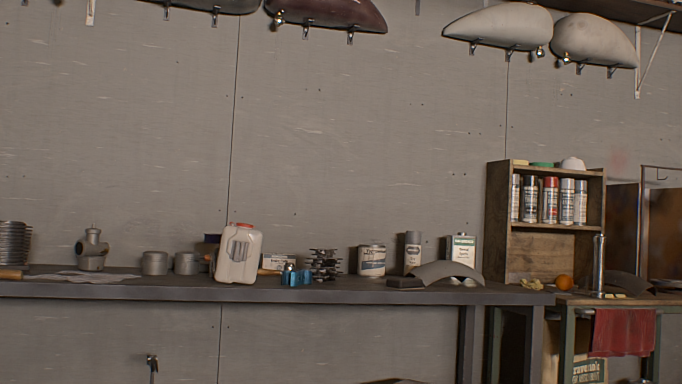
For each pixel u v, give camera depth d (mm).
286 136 2522
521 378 2798
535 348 2182
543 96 2880
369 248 2442
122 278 1875
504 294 2116
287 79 2531
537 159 2859
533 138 2857
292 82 2536
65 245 2268
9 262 1939
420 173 2686
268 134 2501
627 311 2208
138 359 2328
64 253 2266
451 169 2730
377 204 2625
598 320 2170
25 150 2238
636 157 3025
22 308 2217
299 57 2548
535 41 2731
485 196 2774
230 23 2471
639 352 2244
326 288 1965
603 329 2177
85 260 2066
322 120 2568
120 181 2331
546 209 2703
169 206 2380
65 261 2266
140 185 2352
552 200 2698
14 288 1680
